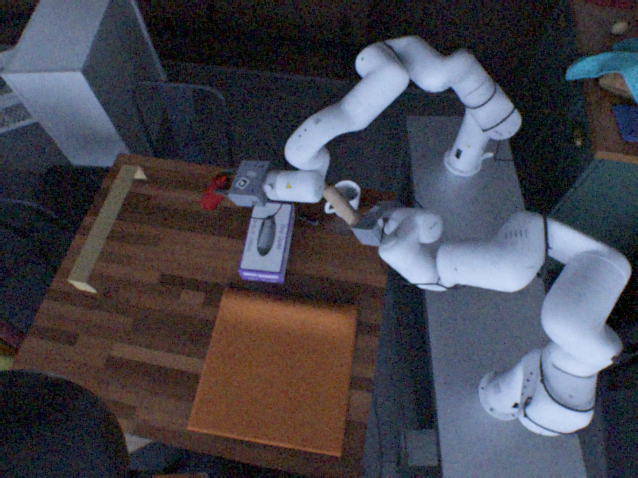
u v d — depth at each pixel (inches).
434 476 43.55
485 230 52.54
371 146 98.02
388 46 39.66
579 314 23.55
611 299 24.18
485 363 45.12
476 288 49.07
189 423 43.52
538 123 75.68
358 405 44.05
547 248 25.87
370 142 98.57
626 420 64.37
